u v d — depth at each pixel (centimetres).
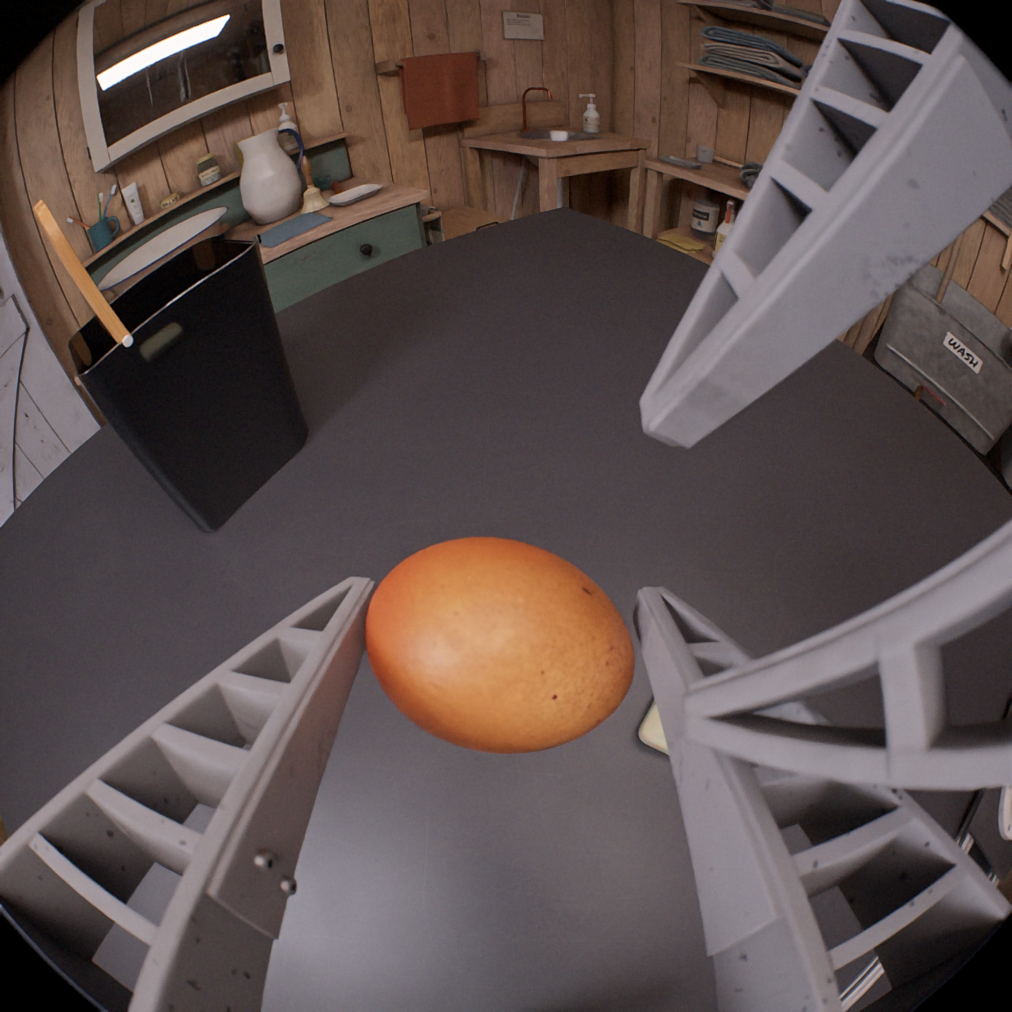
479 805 26.2
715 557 36.4
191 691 5.4
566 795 26.3
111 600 35.9
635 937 19.0
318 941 18.7
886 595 32.1
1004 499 36.3
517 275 67.0
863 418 45.9
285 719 5.3
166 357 27.9
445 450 45.1
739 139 119.9
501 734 7.2
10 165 28.2
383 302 64.5
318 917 20.1
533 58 114.3
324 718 6.3
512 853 24.0
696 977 15.7
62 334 79.2
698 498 40.1
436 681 7.0
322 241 86.7
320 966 17.2
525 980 17.4
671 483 41.3
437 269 70.2
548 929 20.2
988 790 15.0
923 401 84.0
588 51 120.7
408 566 8.3
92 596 36.1
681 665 6.9
